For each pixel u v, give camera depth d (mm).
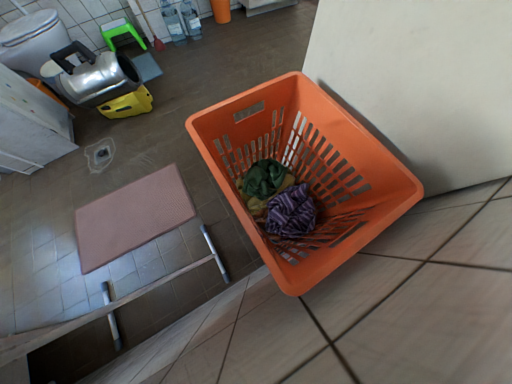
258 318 266
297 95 389
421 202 315
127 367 416
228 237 806
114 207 861
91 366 622
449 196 260
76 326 318
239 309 367
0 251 784
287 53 1338
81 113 1126
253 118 397
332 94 380
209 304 617
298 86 370
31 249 789
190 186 905
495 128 181
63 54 711
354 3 241
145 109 1059
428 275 142
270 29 1481
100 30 1174
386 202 296
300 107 403
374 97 298
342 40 291
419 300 124
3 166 825
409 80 236
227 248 788
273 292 341
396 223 296
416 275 151
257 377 147
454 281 119
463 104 197
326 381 108
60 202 880
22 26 809
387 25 222
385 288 160
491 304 89
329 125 351
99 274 748
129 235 808
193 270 754
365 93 309
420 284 138
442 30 177
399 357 96
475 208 186
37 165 934
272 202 524
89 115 1116
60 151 965
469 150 214
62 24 923
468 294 104
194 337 354
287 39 1415
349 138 323
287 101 413
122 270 754
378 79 275
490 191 196
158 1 1168
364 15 239
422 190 250
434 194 288
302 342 158
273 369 146
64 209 865
